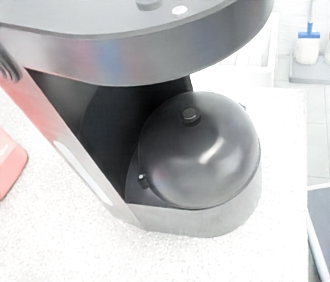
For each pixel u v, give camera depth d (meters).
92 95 0.274
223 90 0.522
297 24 1.762
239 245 0.346
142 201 0.314
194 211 0.302
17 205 0.415
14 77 0.194
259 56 1.798
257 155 0.324
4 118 0.538
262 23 0.181
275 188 0.388
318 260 0.927
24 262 0.361
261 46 1.744
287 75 1.818
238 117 0.318
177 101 0.335
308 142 1.477
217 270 0.331
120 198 0.309
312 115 1.588
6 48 0.177
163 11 0.147
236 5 0.153
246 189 0.315
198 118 0.301
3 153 0.413
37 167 0.455
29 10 0.165
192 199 0.291
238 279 0.322
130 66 0.152
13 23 0.157
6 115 0.543
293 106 0.479
